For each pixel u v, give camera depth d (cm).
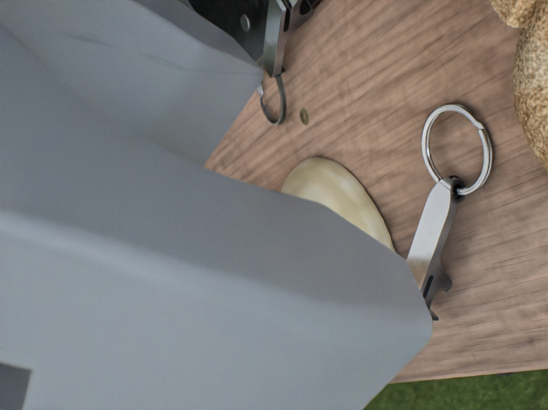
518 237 26.0
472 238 27.9
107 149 11.5
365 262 14.6
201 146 20.0
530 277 26.0
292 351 12.4
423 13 27.1
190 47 17.0
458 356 30.3
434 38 27.0
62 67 16.2
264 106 37.7
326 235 14.1
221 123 19.8
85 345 10.9
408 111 29.1
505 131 25.3
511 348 27.6
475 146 26.6
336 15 31.4
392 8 28.4
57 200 10.2
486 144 25.8
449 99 27.1
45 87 11.8
